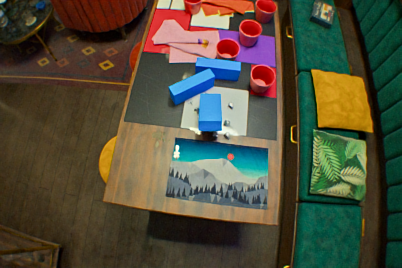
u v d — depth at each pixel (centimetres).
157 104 107.9
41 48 212.9
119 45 210.5
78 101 193.0
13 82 201.0
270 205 93.7
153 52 117.3
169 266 152.8
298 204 128.9
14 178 171.6
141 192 95.7
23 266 133.0
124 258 154.3
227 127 104.3
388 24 121.2
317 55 151.9
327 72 140.3
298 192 131.1
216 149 101.2
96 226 161.2
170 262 153.7
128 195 95.3
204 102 99.7
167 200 94.7
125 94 194.4
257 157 99.9
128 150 101.4
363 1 148.0
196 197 95.0
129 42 211.4
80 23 180.8
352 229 115.6
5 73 204.7
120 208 165.5
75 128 185.2
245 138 102.8
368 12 143.0
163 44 118.8
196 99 108.6
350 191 115.1
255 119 105.4
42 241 139.3
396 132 114.2
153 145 102.0
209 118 91.4
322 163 119.5
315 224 117.4
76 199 167.2
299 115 143.5
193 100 108.4
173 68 114.0
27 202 165.6
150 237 159.2
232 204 94.0
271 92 109.7
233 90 110.0
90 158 177.3
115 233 159.8
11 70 205.5
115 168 98.9
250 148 101.2
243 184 96.4
